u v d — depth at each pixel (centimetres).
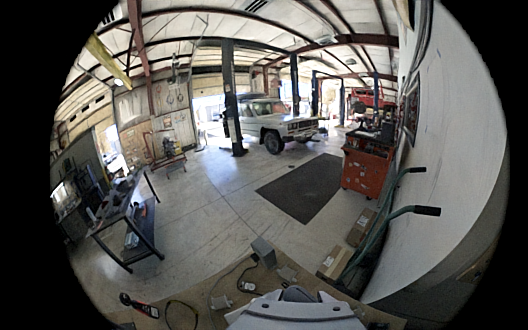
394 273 43.1
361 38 291.9
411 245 43.5
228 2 142.2
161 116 443.2
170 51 263.8
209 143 636.9
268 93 813.2
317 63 679.6
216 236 151.9
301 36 401.0
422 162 72.5
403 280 29.1
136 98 301.5
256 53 490.0
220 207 205.6
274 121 349.2
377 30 215.7
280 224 171.7
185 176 314.0
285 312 6.0
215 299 25.3
